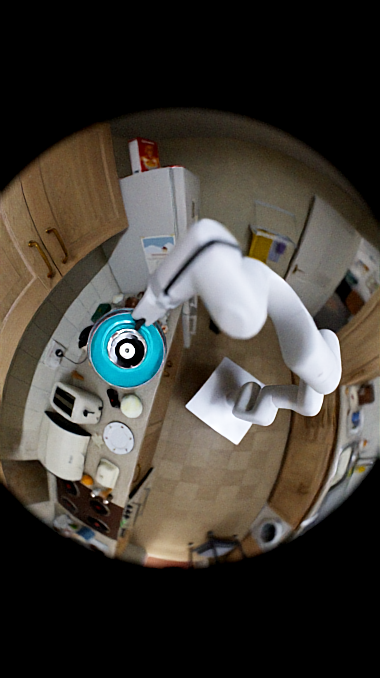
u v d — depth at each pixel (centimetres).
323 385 13.8
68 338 64.5
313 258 89.1
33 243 13.4
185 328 133.1
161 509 64.8
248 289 12.2
